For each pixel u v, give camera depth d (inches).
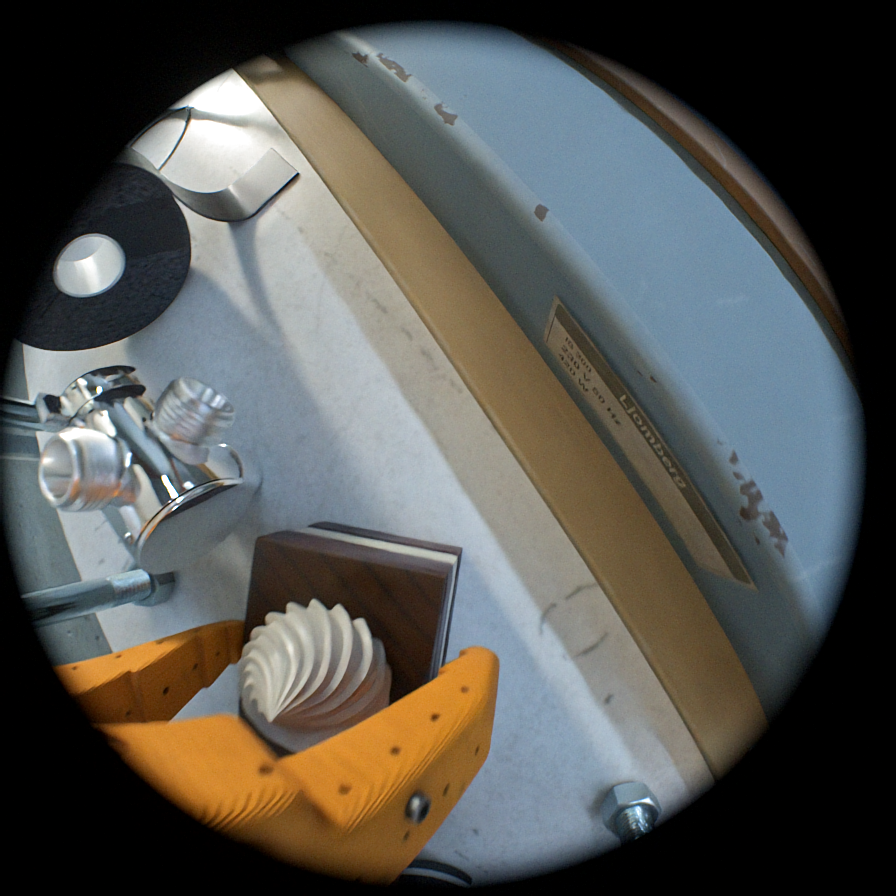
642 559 4.04
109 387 3.88
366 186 4.98
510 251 3.23
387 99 3.28
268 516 5.61
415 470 5.23
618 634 4.59
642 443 3.08
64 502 3.01
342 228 5.71
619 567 4.08
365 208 4.96
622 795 4.11
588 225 2.45
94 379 3.86
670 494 3.14
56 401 3.62
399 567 3.57
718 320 2.25
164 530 3.50
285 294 5.81
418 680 3.42
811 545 2.05
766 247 2.20
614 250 2.41
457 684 2.68
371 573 3.59
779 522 2.11
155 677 2.76
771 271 2.19
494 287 4.38
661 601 3.96
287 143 6.06
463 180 3.10
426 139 3.18
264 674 2.77
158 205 4.77
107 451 3.30
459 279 4.64
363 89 3.66
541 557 4.84
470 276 4.61
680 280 2.31
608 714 4.53
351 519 5.36
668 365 2.31
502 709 4.79
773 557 2.15
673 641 3.90
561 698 4.66
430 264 4.72
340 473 5.44
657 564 4.00
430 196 4.30
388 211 4.89
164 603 5.90
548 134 2.54
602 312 2.48
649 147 2.39
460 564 4.99
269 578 3.79
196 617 5.76
